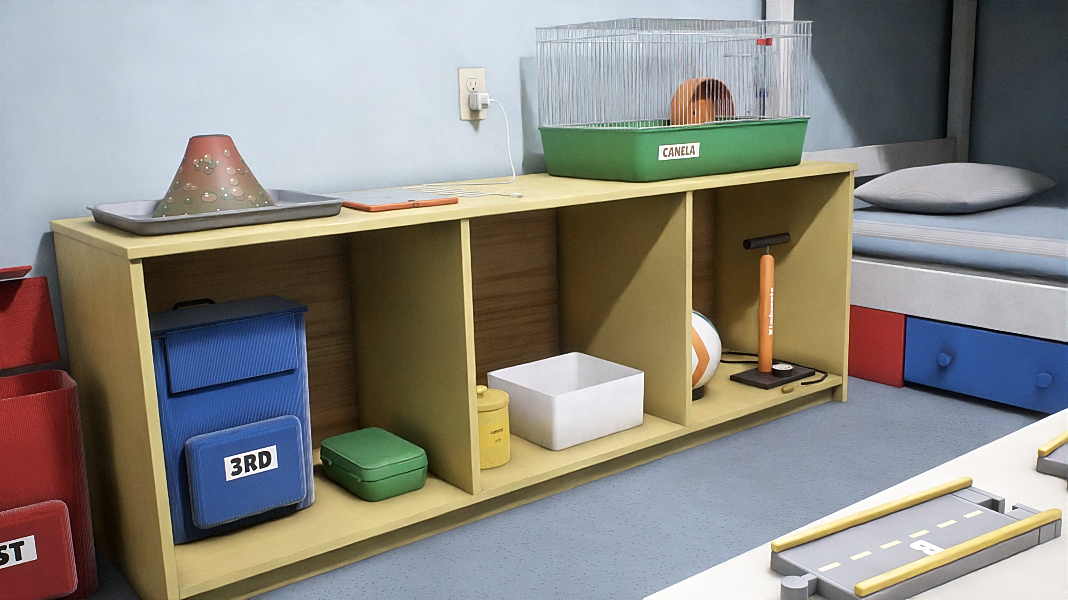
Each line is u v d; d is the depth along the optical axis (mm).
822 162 2489
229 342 1688
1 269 1598
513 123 2380
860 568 579
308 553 1686
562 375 2381
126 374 1538
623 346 2340
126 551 1704
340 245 2119
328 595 1664
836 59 3087
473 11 2268
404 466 1879
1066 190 3247
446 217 1746
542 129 2302
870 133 3247
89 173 1822
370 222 1656
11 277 1674
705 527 1875
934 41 3394
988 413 2454
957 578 589
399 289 1981
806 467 2148
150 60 1858
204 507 1675
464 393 1850
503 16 2319
